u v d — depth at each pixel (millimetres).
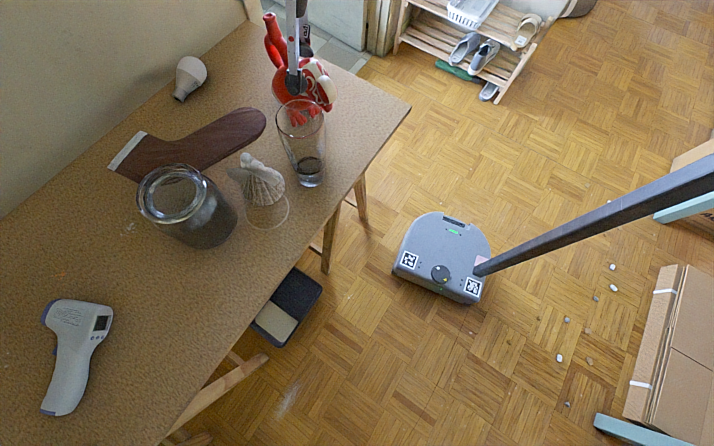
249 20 814
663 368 969
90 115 614
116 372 464
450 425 1075
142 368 467
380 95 691
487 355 1166
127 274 522
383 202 1410
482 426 1076
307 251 1311
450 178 1468
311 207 579
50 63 517
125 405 448
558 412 1097
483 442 1057
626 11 1986
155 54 659
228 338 486
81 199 575
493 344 1182
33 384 456
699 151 1403
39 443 428
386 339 1181
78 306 463
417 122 1596
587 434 1073
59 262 528
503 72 1586
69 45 526
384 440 1054
